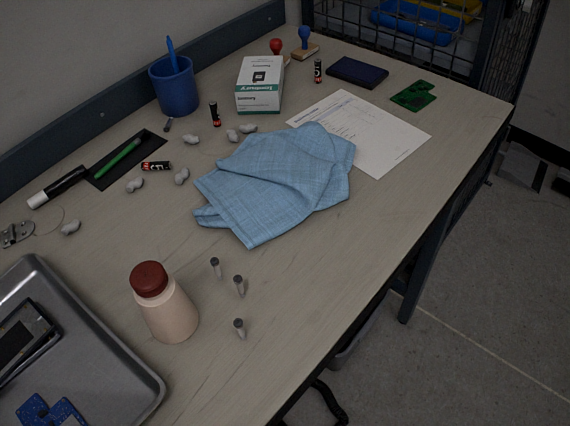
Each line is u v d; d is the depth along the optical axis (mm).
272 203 584
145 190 646
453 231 1657
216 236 576
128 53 744
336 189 591
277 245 559
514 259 1545
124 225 601
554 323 1352
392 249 542
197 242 572
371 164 647
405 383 1279
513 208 1711
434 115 721
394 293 1497
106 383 445
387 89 782
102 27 676
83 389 441
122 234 590
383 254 538
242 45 927
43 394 437
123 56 739
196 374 450
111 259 562
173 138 726
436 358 1323
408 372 1302
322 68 845
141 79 766
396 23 897
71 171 656
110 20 680
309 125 666
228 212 578
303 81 816
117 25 696
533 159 1895
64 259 567
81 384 445
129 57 750
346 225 573
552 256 1536
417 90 771
